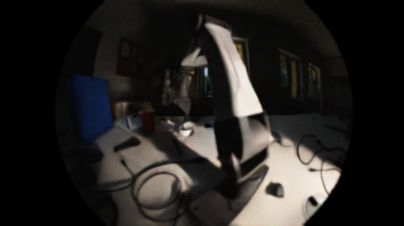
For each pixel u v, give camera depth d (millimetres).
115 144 256
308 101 2573
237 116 97
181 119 639
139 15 1056
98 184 77
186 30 2204
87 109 208
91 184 61
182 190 139
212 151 278
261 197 105
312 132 297
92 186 61
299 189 81
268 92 2580
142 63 1747
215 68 141
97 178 89
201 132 426
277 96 2596
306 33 1207
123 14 657
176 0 1204
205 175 182
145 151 255
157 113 1987
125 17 744
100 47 576
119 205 64
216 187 139
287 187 102
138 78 1691
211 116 717
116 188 96
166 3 1241
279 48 2204
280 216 51
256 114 128
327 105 546
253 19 1801
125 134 354
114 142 267
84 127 180
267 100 2209
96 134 257
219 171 193
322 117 522
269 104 2231
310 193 54
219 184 146
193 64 365
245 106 109
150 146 288
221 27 145
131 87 1514
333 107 577
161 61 2433
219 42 127
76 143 148
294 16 884
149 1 972
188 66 382
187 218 81
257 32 2112
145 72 1935
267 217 61
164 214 82
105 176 109
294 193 80
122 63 1137
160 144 309
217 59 132
